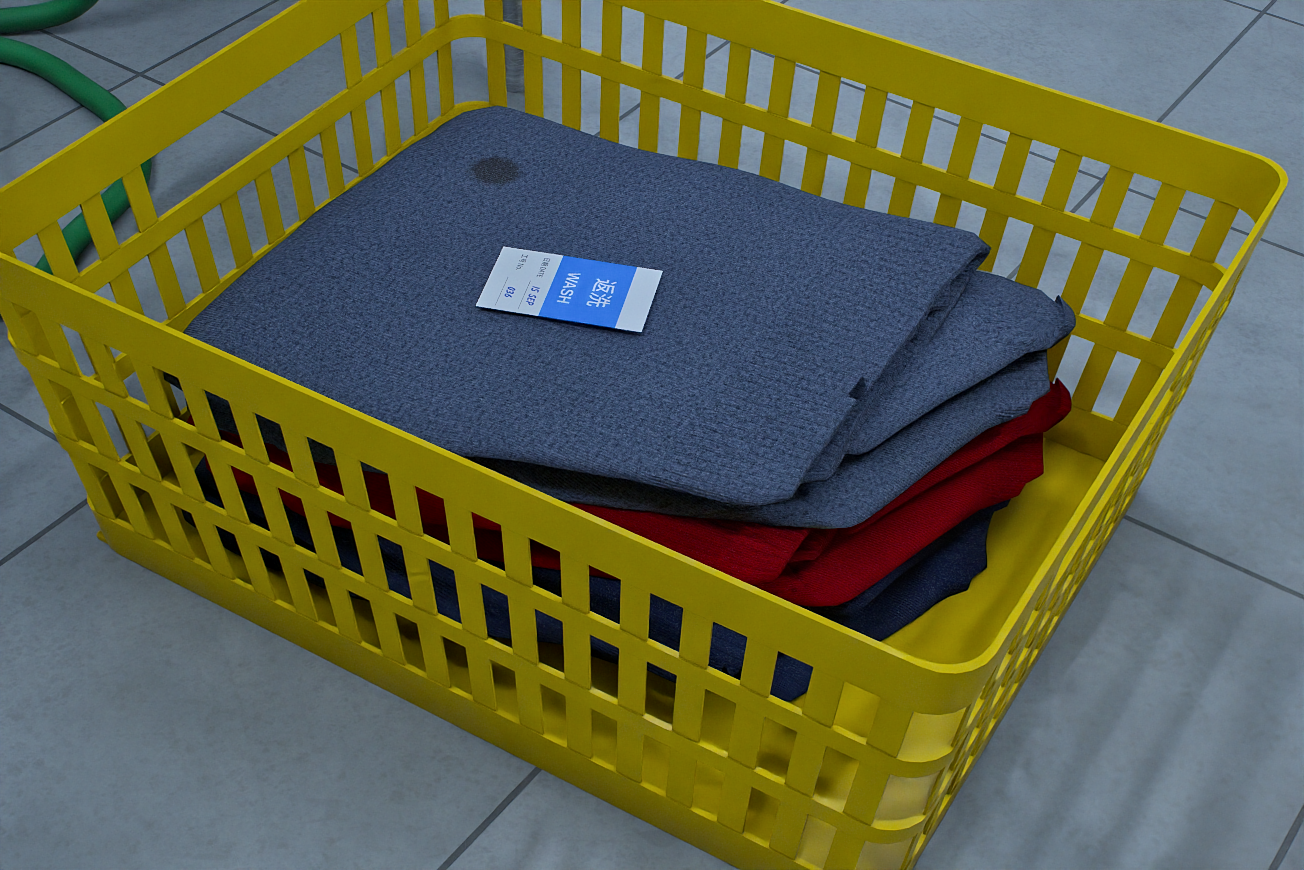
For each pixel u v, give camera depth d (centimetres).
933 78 99.8
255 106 130.3
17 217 87.5
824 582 89.6
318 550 85.0
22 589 94.9
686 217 96.6
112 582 95.6
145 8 140.1
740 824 81.1
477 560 78.3
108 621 93.5
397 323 89.1
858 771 73.3
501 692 90.4
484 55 136.7
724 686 74.2
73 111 129.0
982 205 101.7
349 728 89.0
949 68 99.0
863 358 88.5
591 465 82.5
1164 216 96.8
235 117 129.2
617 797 85.3
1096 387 103.2
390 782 86.7
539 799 86.3
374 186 98.0
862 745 71.7
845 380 87.1
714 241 95.1
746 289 92.2
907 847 84.4
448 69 113.8
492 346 88.1
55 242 90.0
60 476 101.3
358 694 90.6
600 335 89.1
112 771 86.5
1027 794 87.6
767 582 88.8
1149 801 87.6
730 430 84.2
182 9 140.2
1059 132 97.5
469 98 132.2
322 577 86.4
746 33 104.3
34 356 87.2
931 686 67.0
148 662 91.6
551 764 86.6
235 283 92.7
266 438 88.3
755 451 83.2
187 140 126.8
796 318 90.6
